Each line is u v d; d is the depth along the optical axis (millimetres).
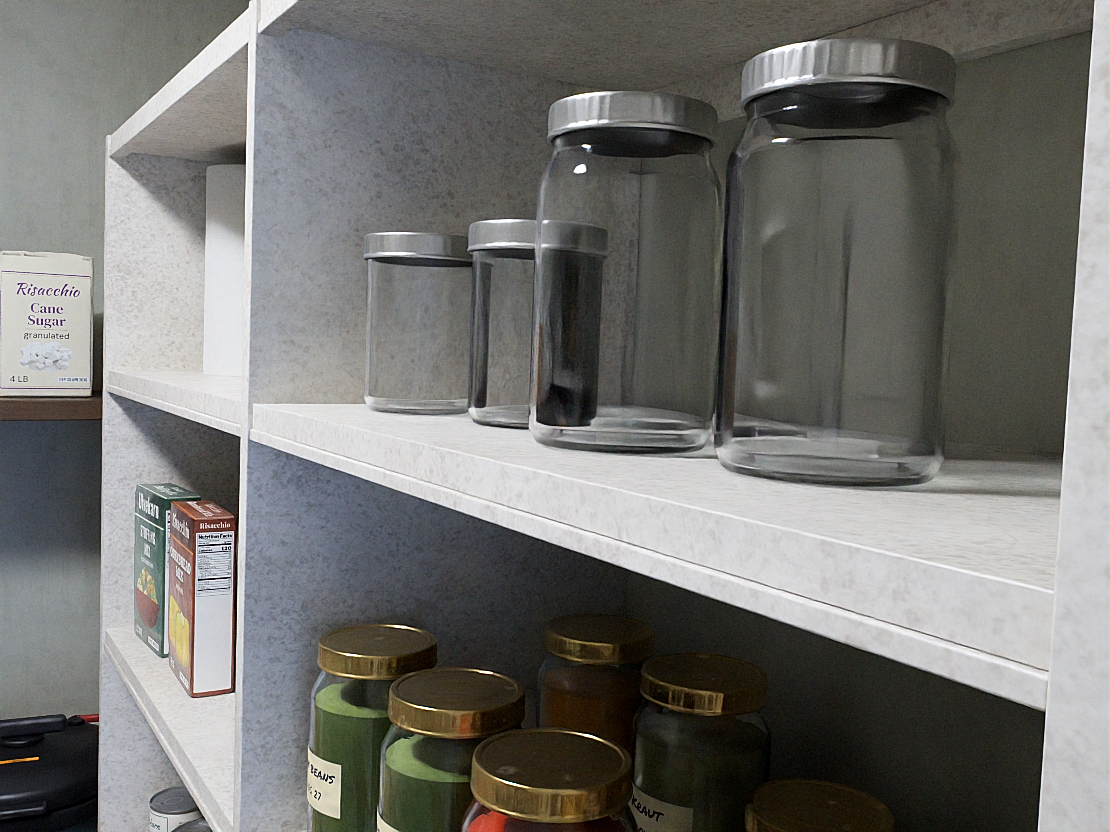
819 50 401
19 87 1823
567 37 773
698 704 678
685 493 374
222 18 1994
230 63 849
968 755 665
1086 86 598
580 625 825
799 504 357
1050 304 617
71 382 1682
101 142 1898
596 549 388
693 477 423
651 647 804
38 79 1837
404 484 538
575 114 503
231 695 1131
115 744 1384
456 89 851
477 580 895
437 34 778
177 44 1954
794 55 407
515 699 645
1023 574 252
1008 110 641
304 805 827
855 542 287
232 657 1134
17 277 1631
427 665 747
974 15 639
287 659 811
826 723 768
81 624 1939
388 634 779
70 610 1928
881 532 305
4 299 1621
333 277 808
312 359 804
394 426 621
